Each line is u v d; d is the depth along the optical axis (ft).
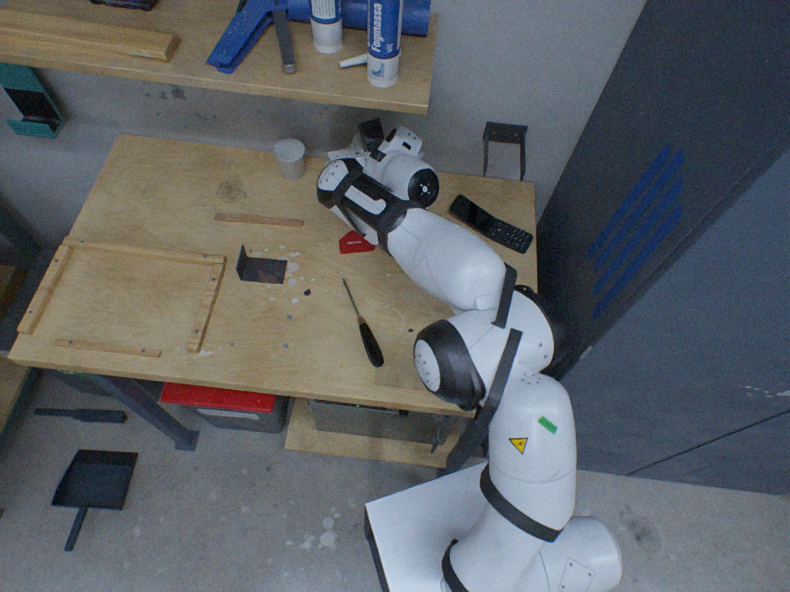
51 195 5.115
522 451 2.048
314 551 5.514
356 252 3.806
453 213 3.903
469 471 3.714
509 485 2.136
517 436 2.045
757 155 1.805
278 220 3.887
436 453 5.644
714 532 5.830
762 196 1.857
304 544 5.539
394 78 2.740
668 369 3.228
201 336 3.375
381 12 2.395
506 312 2.190
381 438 5.688
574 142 3.838
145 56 2.700
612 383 3.523
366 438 5.679
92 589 5.254
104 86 3.847
